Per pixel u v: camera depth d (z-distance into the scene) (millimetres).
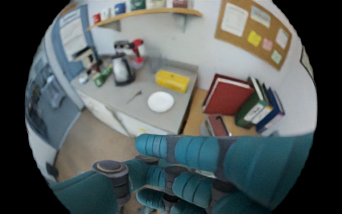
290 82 322
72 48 576
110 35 735
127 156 1145
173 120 503
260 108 454
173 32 598
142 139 92
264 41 342
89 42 772
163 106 548
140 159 103
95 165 55
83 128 1301
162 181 76
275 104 446
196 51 661
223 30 451
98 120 1435
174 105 562
